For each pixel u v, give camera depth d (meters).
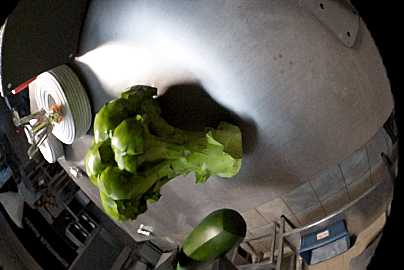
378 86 0.085
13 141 1.826
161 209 0.394
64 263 3.075
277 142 0.195
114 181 0.133
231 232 0.142
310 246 0.979
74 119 0.270
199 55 0.179
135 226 0.541
